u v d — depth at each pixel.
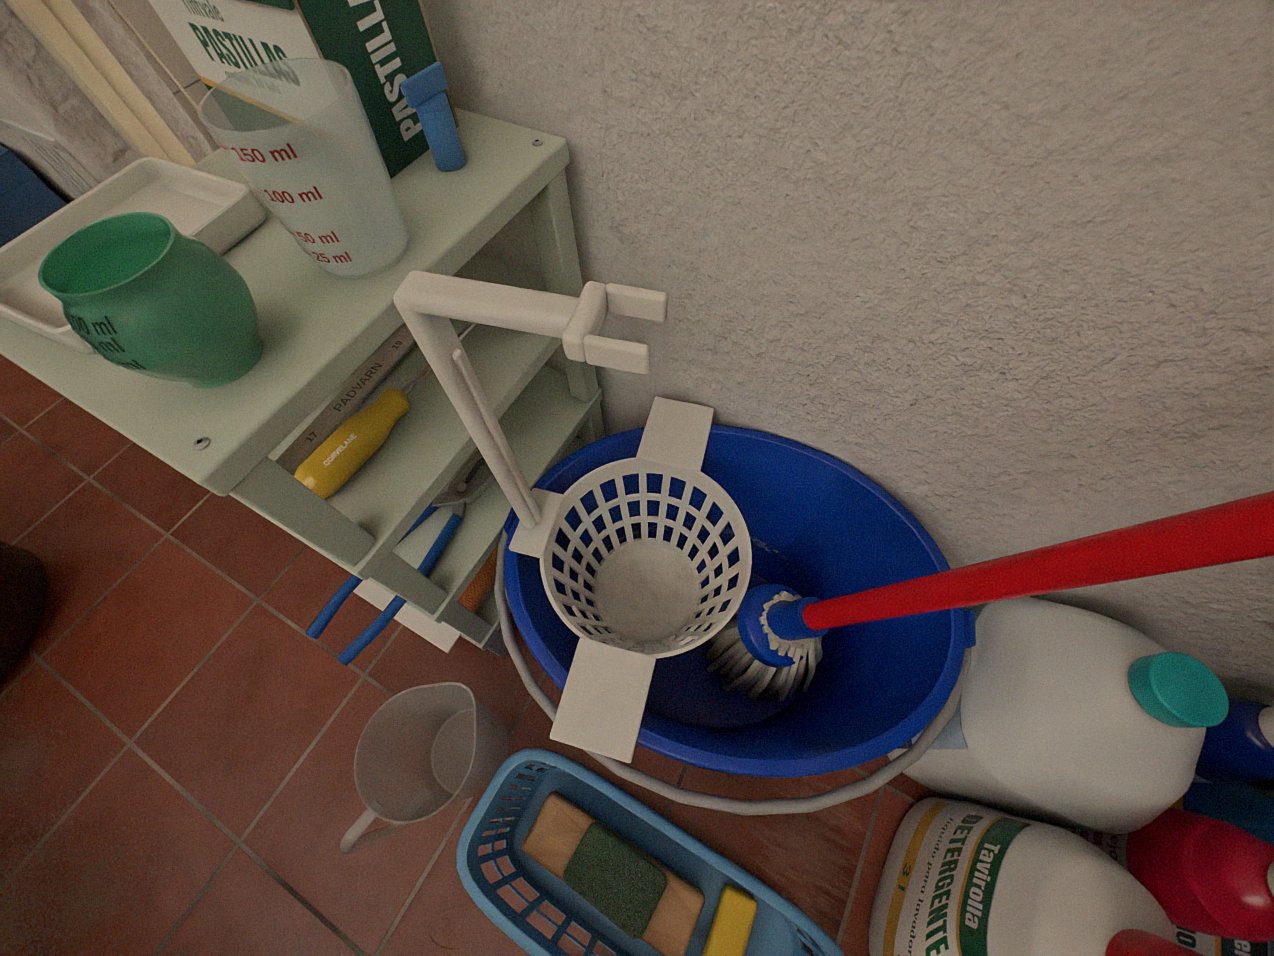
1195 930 0.360
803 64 0.242
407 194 0.295
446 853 0.540
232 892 0.529
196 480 0.205
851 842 0.534
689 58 0.264
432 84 0.273
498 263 0.451
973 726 0.404
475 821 0.462
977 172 0.241
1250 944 0.354
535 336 0.406
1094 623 0.381
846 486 0.459
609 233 0.388
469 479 0.489
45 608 0.664
